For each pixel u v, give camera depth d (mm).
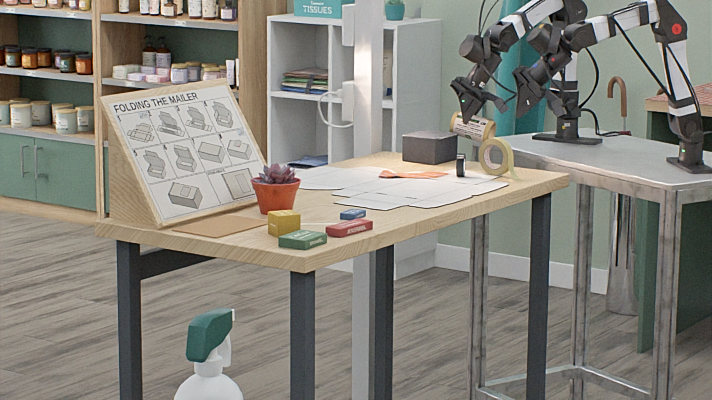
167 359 5561
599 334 5908
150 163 3673
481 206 3961
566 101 4636
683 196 4082
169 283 6587
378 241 3595
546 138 4702
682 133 4241
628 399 5178
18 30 8109
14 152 7827
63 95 8002
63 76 7557
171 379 5342
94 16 7379
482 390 4814
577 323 5034
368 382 4759
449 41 6705
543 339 4391
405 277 6717
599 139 4675
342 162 4471
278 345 5736
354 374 4782
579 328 5029
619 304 6169
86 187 7588
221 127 3913
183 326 5966
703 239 6027
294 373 3486
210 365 1896
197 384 1895
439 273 6789
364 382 4766
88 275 6706
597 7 6300
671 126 4287
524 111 4185
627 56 6261
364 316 4728
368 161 4490
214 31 7393
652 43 6193
